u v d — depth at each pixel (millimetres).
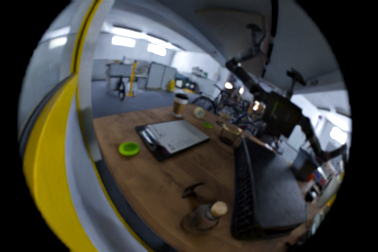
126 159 211
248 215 113
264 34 211
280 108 488
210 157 306
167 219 127
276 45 1077
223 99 3567
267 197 126
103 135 244
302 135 3077
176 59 7187
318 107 1827
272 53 1481
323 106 1316
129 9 866
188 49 5713
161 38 4330
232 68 666
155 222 116
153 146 269
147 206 138
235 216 141
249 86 647
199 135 398
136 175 186
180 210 148
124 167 191
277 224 67
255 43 315
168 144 301
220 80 5673
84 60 399
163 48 6293
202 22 1593
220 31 1511
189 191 176
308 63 645
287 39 657
